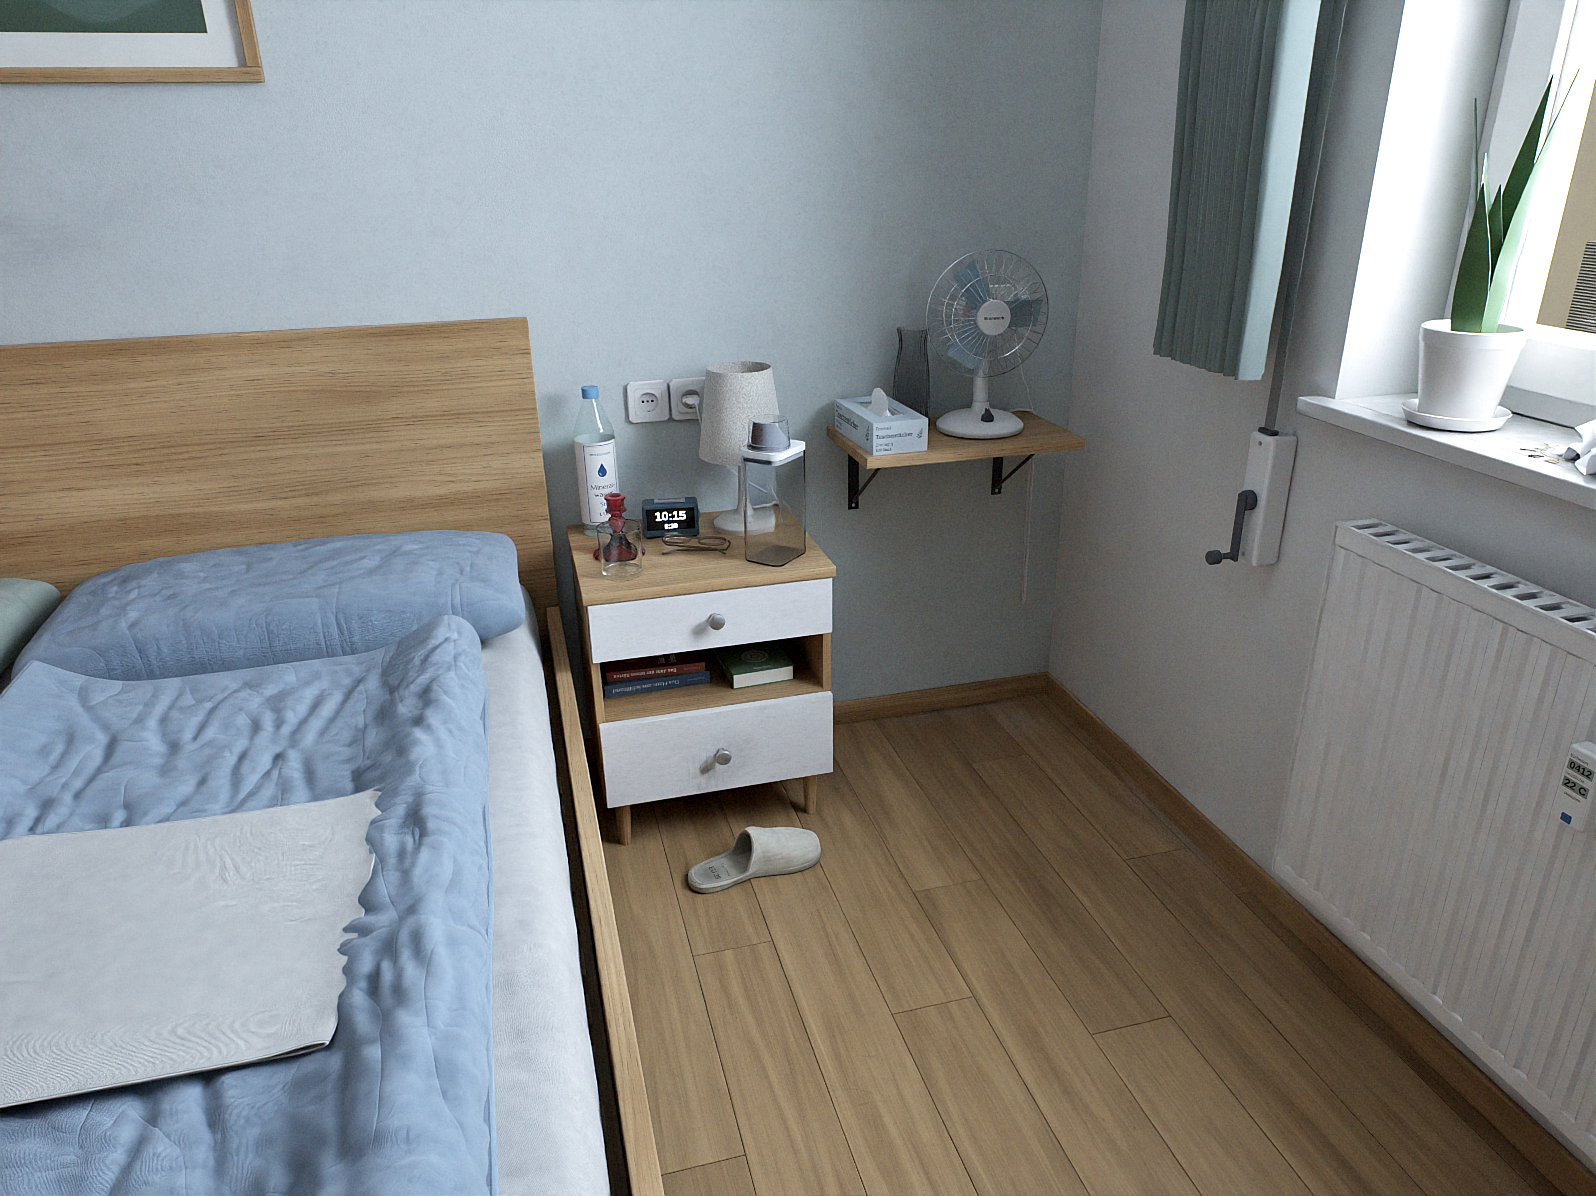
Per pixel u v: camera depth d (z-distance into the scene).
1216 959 1.826
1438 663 1.405
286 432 1.983
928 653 2.582
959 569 2.519
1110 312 2.231
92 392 1.876
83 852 1.130
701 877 2.024
